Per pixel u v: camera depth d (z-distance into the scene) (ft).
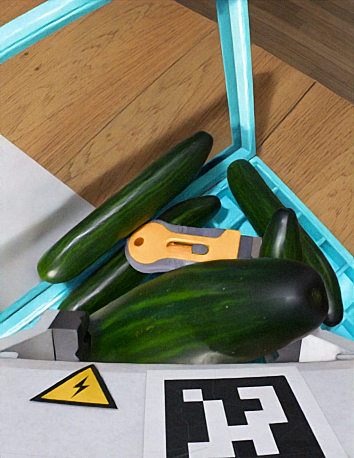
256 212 1.212
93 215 1.070
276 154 1.529
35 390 0.234
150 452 0.188
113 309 0.435
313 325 0.311
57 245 1.064
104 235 1.071
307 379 0.251
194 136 1.118
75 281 1.239
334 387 0.241
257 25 5.054
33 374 0.251
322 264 1.058
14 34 0.650
